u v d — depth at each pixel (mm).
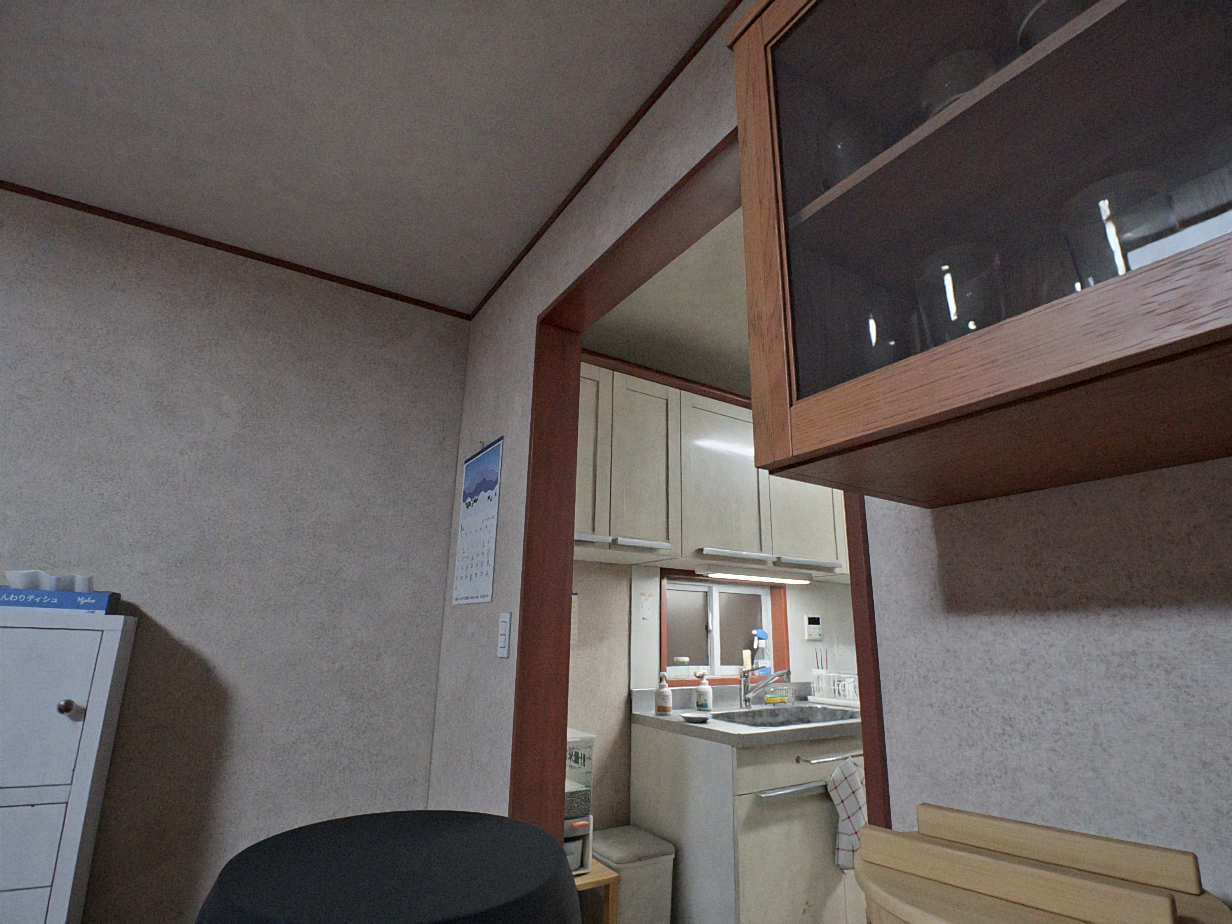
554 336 1807
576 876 1807
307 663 1886
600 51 1326
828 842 2073
